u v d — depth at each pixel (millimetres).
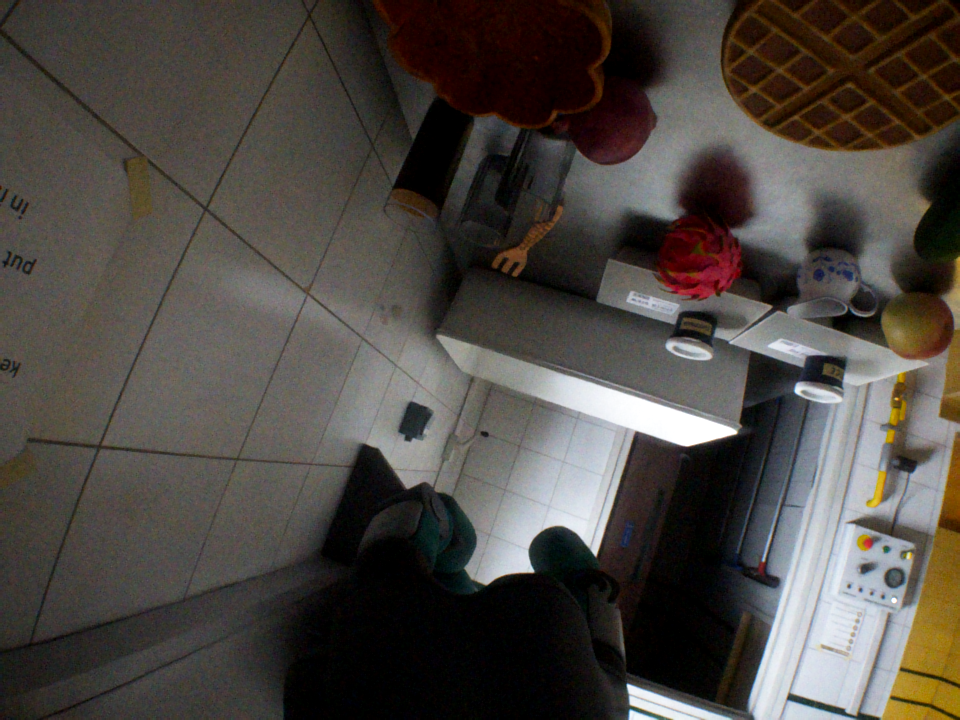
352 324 741
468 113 494
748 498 3745
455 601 148
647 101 435
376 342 853
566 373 969
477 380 1964
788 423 3488
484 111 487
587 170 615
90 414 355
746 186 535
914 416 2127
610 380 956
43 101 253
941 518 3769
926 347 554
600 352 973
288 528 749
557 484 2256
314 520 837
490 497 2278
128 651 396
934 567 3700
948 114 310
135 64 300
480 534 2248
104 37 273
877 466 2104
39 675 313
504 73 477
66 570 367
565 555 224
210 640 516
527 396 2356
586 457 2267
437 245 996
